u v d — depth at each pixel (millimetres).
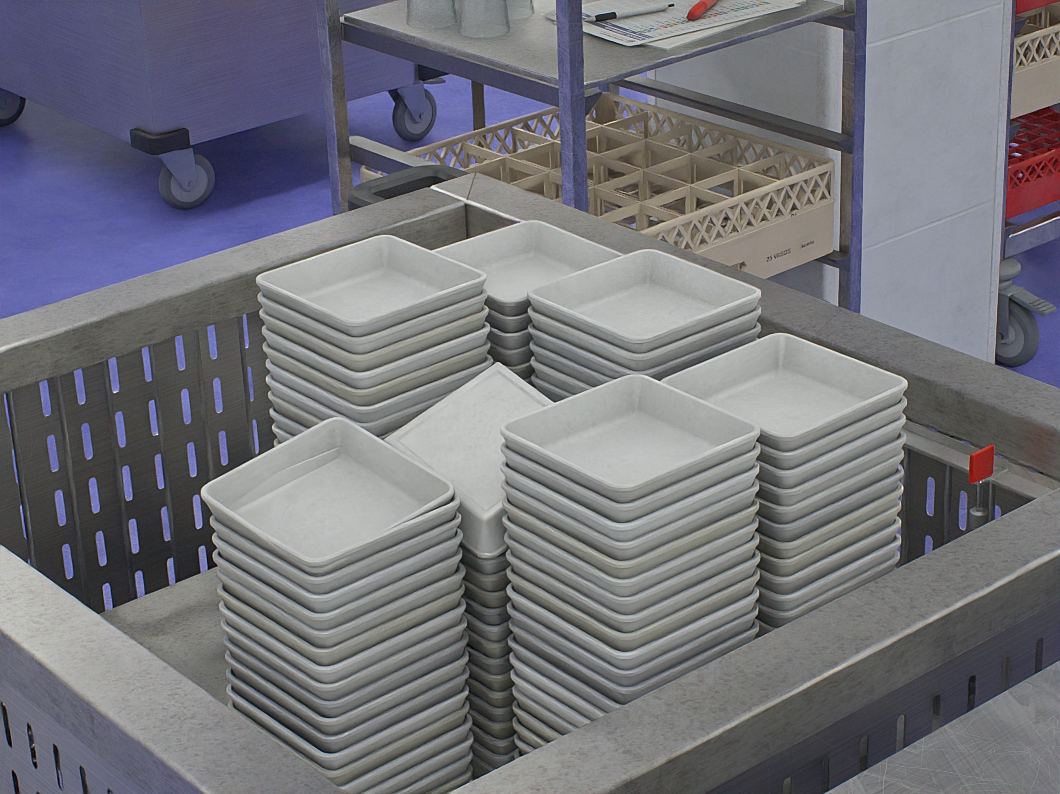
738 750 1406
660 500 1535
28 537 2030
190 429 2176
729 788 1419
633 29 3178
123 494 2082
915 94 3618
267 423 2233
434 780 1692
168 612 2034
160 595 2062
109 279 4588
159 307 2044
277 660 1627
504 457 1672
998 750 1391
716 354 1751
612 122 3588
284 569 1579
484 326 1797
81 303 2038
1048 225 4054
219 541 1640
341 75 3345
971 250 3829
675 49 3097
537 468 1571
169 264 4648
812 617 1502
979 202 3805
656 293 1837
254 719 1687
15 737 1572
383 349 1727
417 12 3312
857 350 1882
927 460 1934
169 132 4754
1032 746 1393
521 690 1678
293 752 1648
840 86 3500
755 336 1773
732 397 1723
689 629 1591
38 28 4996
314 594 1567
